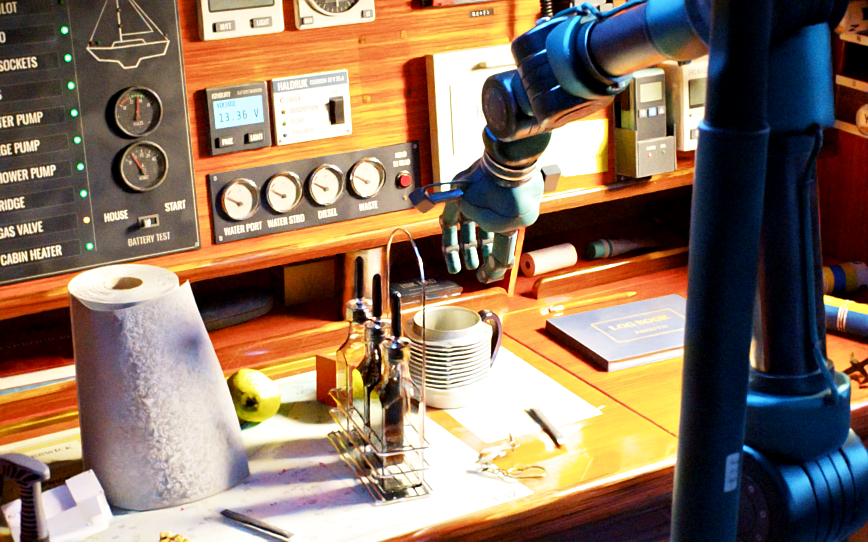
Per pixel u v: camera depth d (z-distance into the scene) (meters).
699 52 1.416
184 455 1.707
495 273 1.789
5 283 1.793
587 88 1.505
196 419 1.712
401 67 2.011
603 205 2.611
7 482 1.767
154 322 1.660
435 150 2.035
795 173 1.348
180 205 1.886
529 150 1.676
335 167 1.978
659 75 2.176
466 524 1.638
